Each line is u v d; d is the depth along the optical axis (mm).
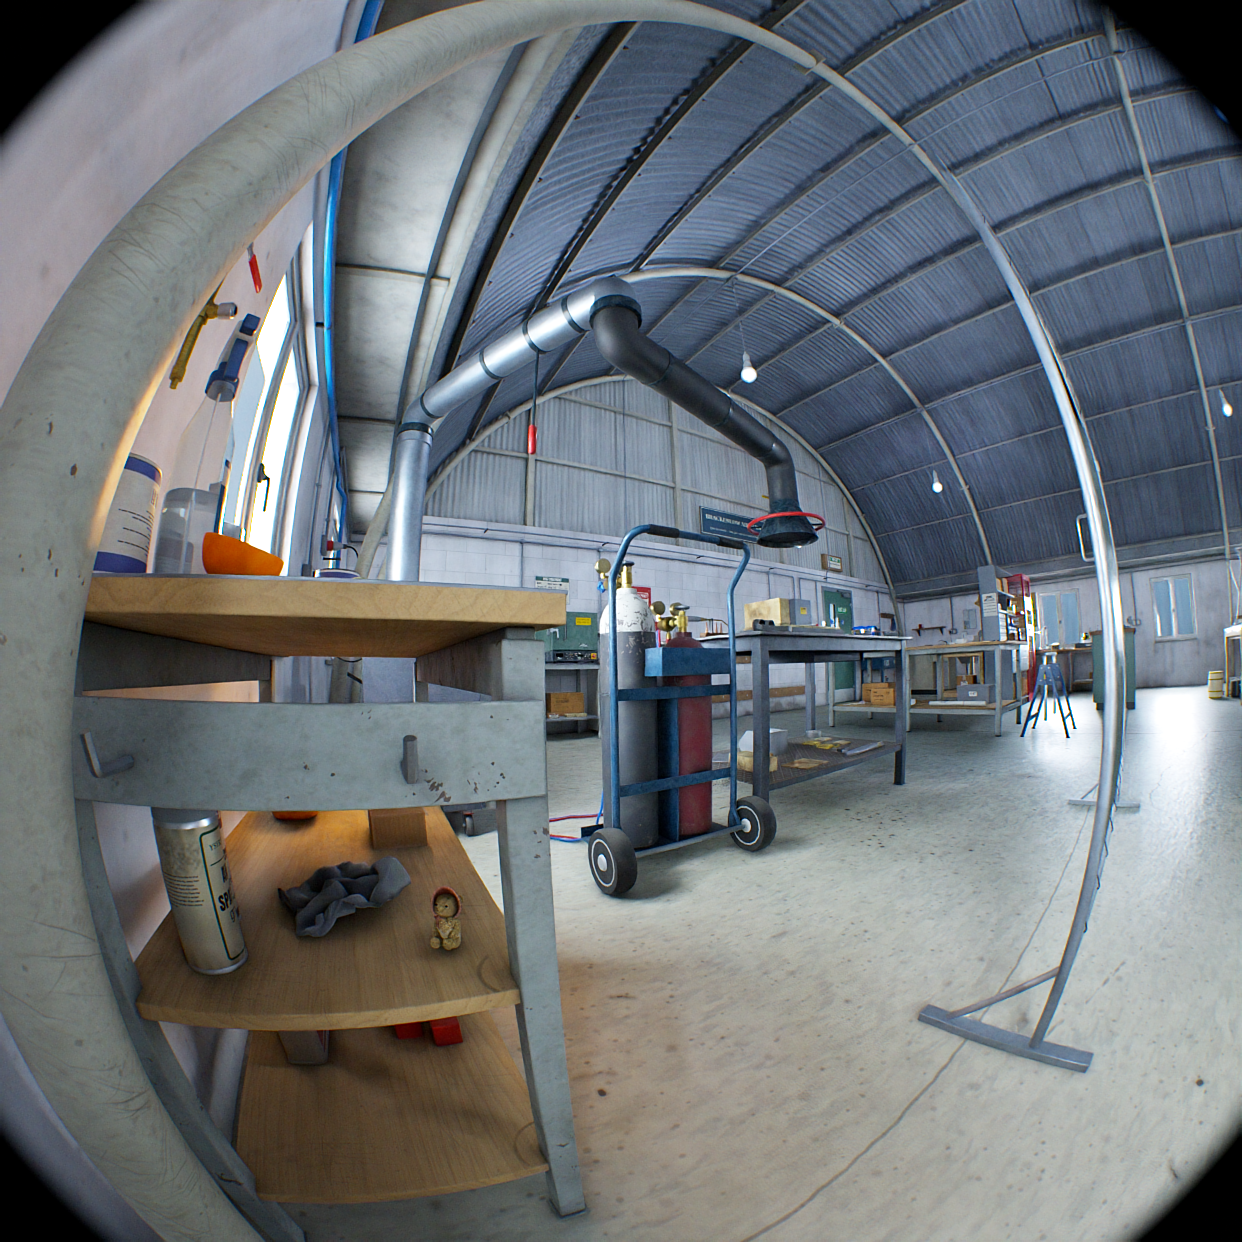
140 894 332
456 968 344
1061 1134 186
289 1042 377
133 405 126
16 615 79
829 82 1335
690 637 1804
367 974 310
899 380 5787
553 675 5389
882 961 841
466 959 360
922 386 5830
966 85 1104
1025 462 5662
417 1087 399
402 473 1999
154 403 376
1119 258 2089
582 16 287
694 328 5401
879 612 8911
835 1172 316
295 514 1539
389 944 366
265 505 1123
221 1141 152
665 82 1074
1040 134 1275
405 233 1116
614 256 3017
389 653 820
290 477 1501
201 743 216
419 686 1053
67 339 76
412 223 1079
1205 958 272
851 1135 380
